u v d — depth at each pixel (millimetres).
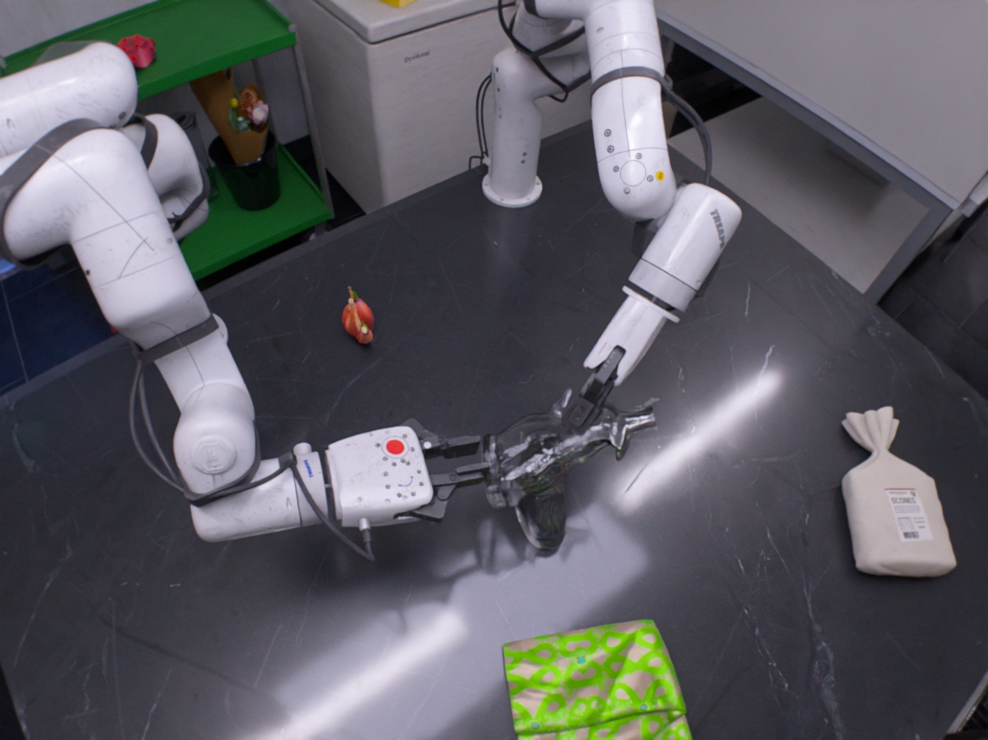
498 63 998
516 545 847
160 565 799
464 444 683
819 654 777
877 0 1249
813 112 1548
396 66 1653
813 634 792
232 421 532
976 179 1275
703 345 1059
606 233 1201
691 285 651
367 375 989
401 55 1636
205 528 557
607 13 640
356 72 1705
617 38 639
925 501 849
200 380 610
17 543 797
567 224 1209
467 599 802
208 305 1053
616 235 1199
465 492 887
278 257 1127
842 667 767
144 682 714
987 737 962
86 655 724
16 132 463
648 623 773
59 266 2117
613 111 608
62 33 1590
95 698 696
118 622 752
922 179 1392
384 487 618
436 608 794
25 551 792
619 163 608
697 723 726
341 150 2144
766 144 2352
